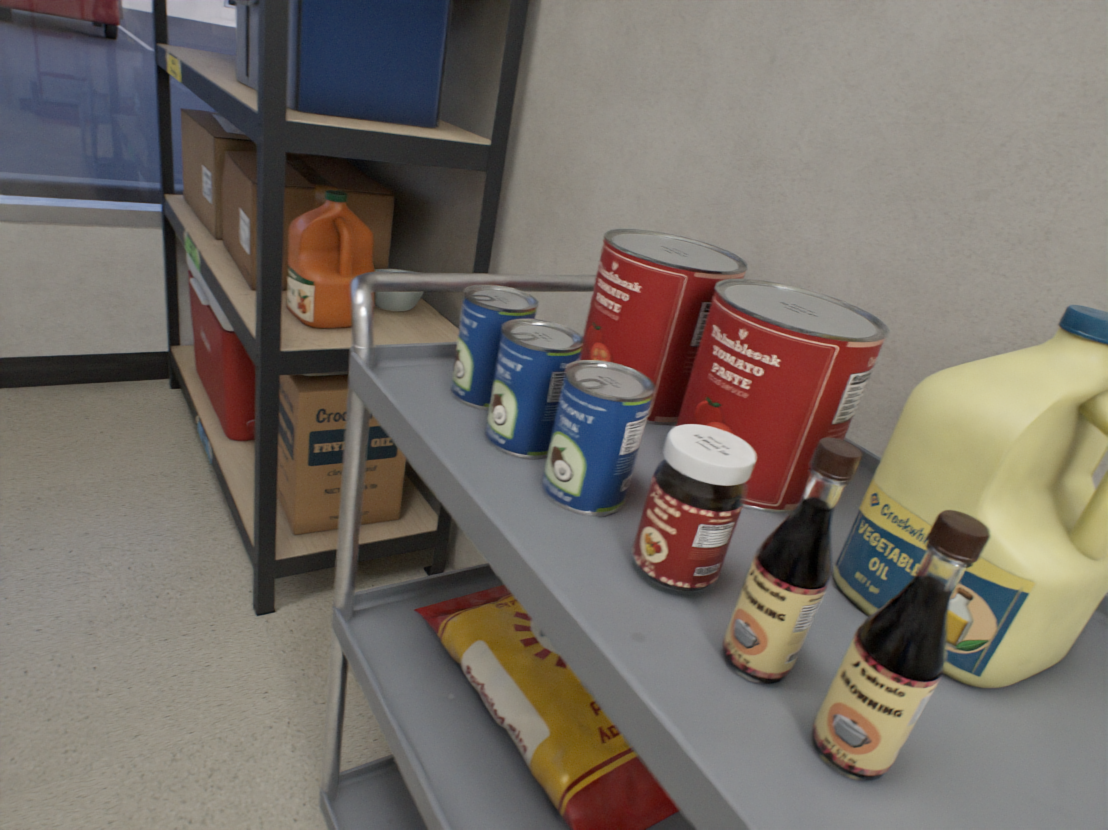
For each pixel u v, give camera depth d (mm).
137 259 2299
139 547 1761
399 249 1974
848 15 849
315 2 1243
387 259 1745
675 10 1069
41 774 1236
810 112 903
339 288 1485
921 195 801
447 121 1677
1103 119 659
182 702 1408
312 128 1231
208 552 1789
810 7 888
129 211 2250
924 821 425
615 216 1226
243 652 1540
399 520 1805
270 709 1430
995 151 735
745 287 736
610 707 467
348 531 904
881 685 410
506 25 1438
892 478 558
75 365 2346
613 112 1204
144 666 1464
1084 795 465
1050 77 689
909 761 463
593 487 631
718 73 1015
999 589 499
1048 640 528
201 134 1897
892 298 840
